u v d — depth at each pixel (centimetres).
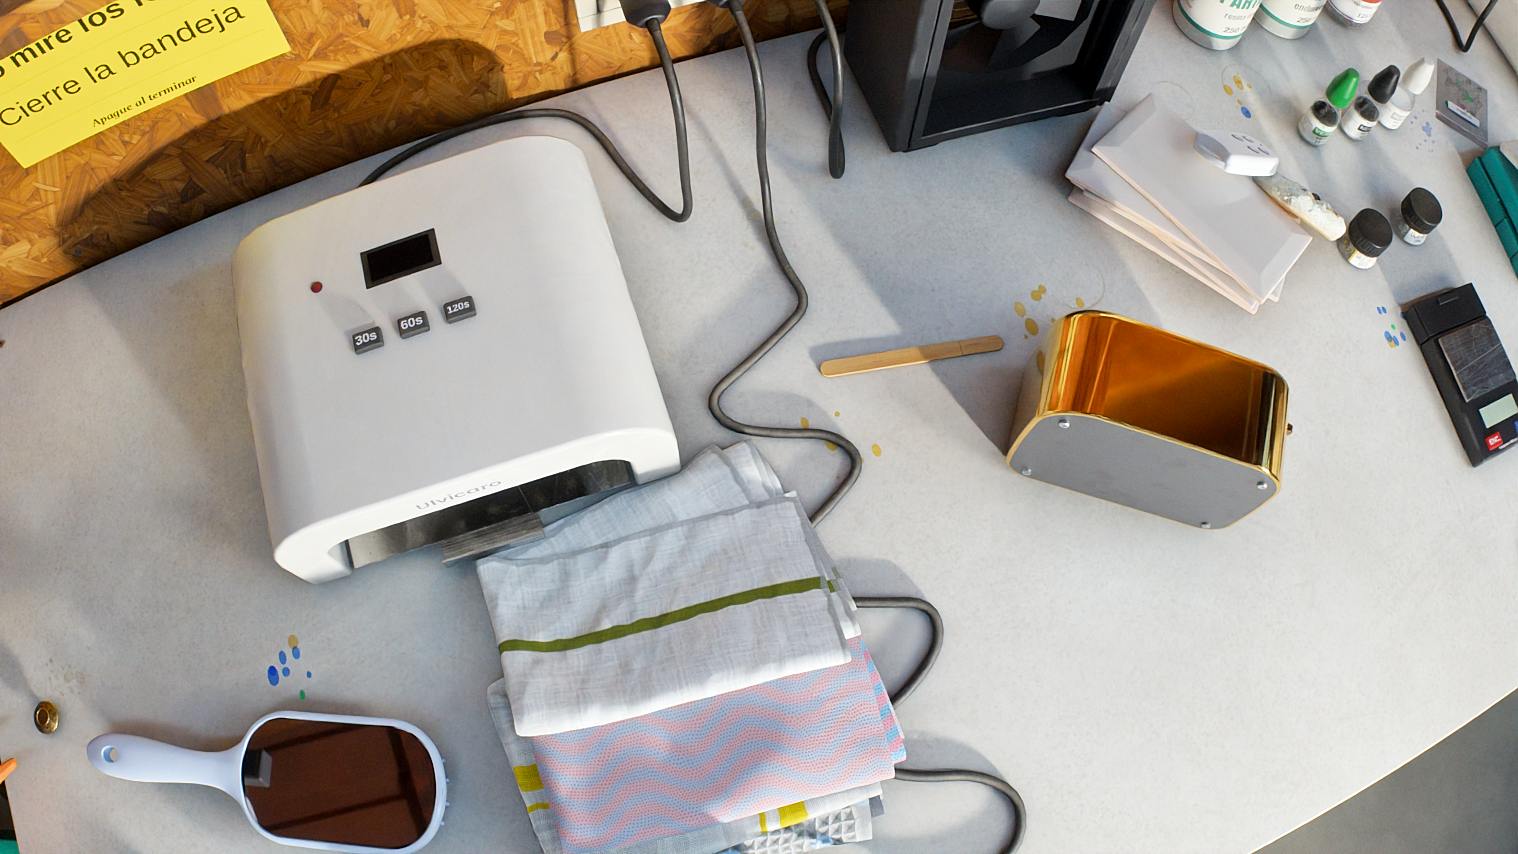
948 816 56.6
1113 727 58.0
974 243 67.8
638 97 71.6
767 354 65.4
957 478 62.8
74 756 57.2
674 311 66.3
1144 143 65.6
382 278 56.1
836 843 55.2
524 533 61.0
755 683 54.7
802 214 68.5
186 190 66.5
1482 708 57.2
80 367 65.8
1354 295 66.8
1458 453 63.0
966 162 69.8
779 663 54.7
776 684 55.6
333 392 54.1
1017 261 67.4
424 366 54.5
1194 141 64.6
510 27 64.4
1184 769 57.0
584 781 53.4
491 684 57.6
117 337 66.5
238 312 57.8
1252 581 60.5
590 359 54.8
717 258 67.5
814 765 53.7
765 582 58.1
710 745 54.4
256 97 61.2
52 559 61.4
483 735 58.3
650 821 52.7
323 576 59.3
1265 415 52.3
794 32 74.0
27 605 60.3
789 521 60.9
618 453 56.2
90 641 59.7
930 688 59.0
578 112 71.3
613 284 58.1
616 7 60.2
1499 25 73.4
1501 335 65.9
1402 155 70.9
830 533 61.9
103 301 67.4
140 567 61.3
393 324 55.3
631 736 54.7
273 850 55.8
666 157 70.0
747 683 54.5
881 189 69.1
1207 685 58.6
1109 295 66.6
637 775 53.9
